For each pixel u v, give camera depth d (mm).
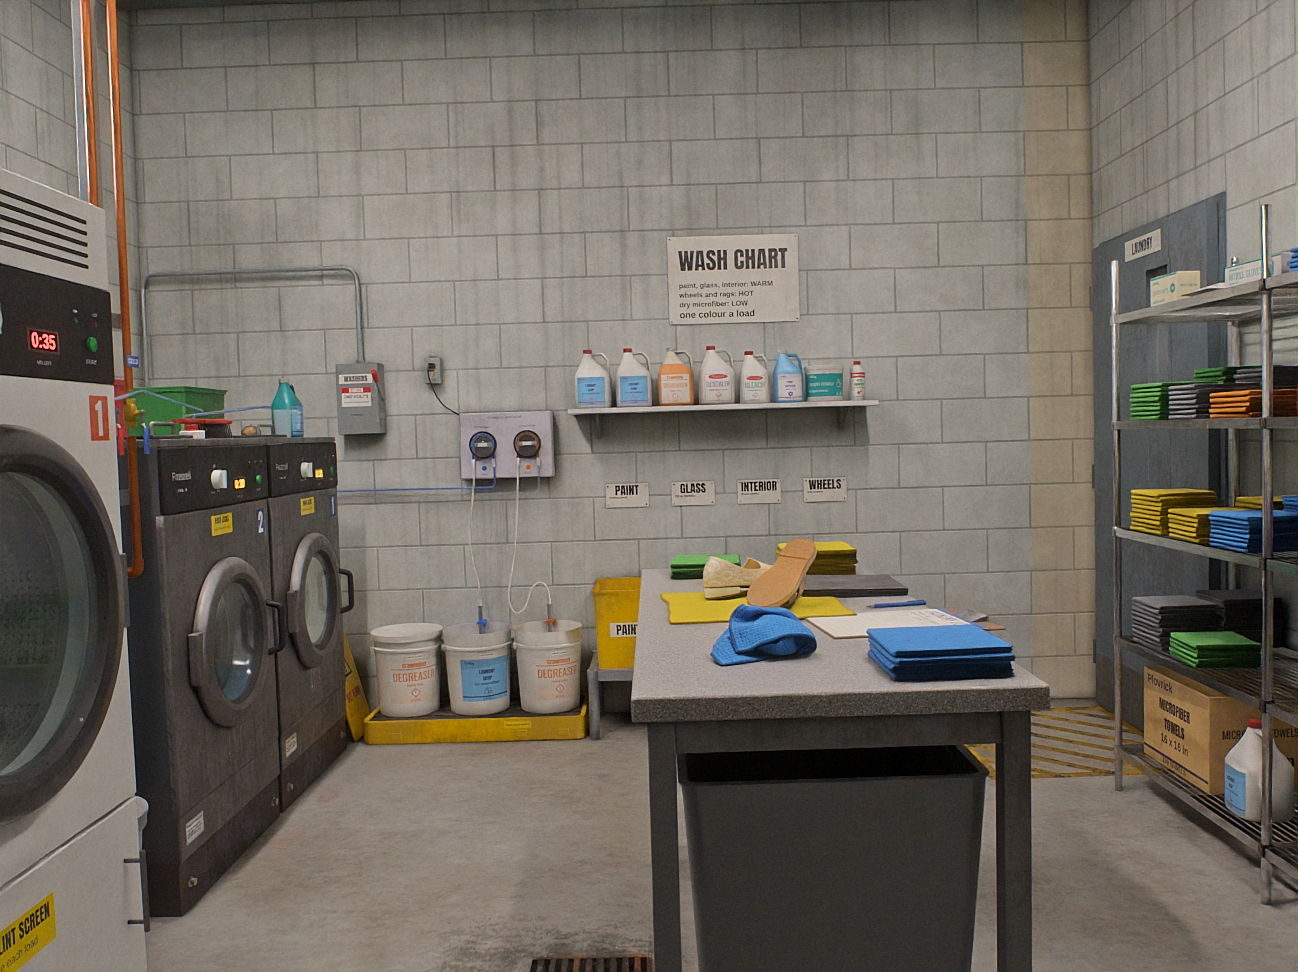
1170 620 3310
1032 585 4795
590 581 4797
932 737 1622
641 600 2508
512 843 3305
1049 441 4764
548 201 4716
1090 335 4741
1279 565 2608
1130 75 4286
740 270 4724
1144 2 4140
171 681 2811
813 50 4683
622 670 4385
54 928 1836
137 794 2824
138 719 2815
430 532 4787
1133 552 4280
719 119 4698
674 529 4785
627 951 2590
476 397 4758
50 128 4031
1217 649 3064
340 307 4740
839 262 4727
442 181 4713
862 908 1677
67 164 4147
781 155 4705
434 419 4763
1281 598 3295
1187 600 3379
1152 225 4028
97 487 2039
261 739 3429
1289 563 2661
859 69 4687
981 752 4074
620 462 4771
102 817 2029
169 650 2806
